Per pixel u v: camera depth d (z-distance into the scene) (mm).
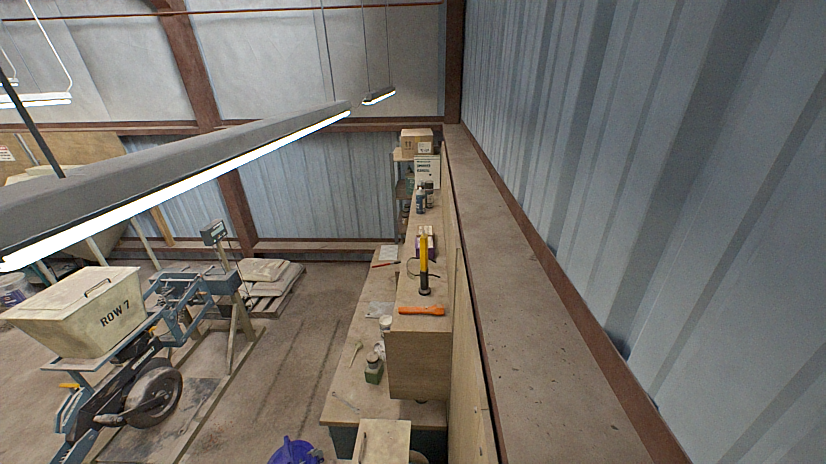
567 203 726
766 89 272
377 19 2906
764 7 297
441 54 3064
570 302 646
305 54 3094
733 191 301
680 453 359
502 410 469
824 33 232
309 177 3778
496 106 1473
